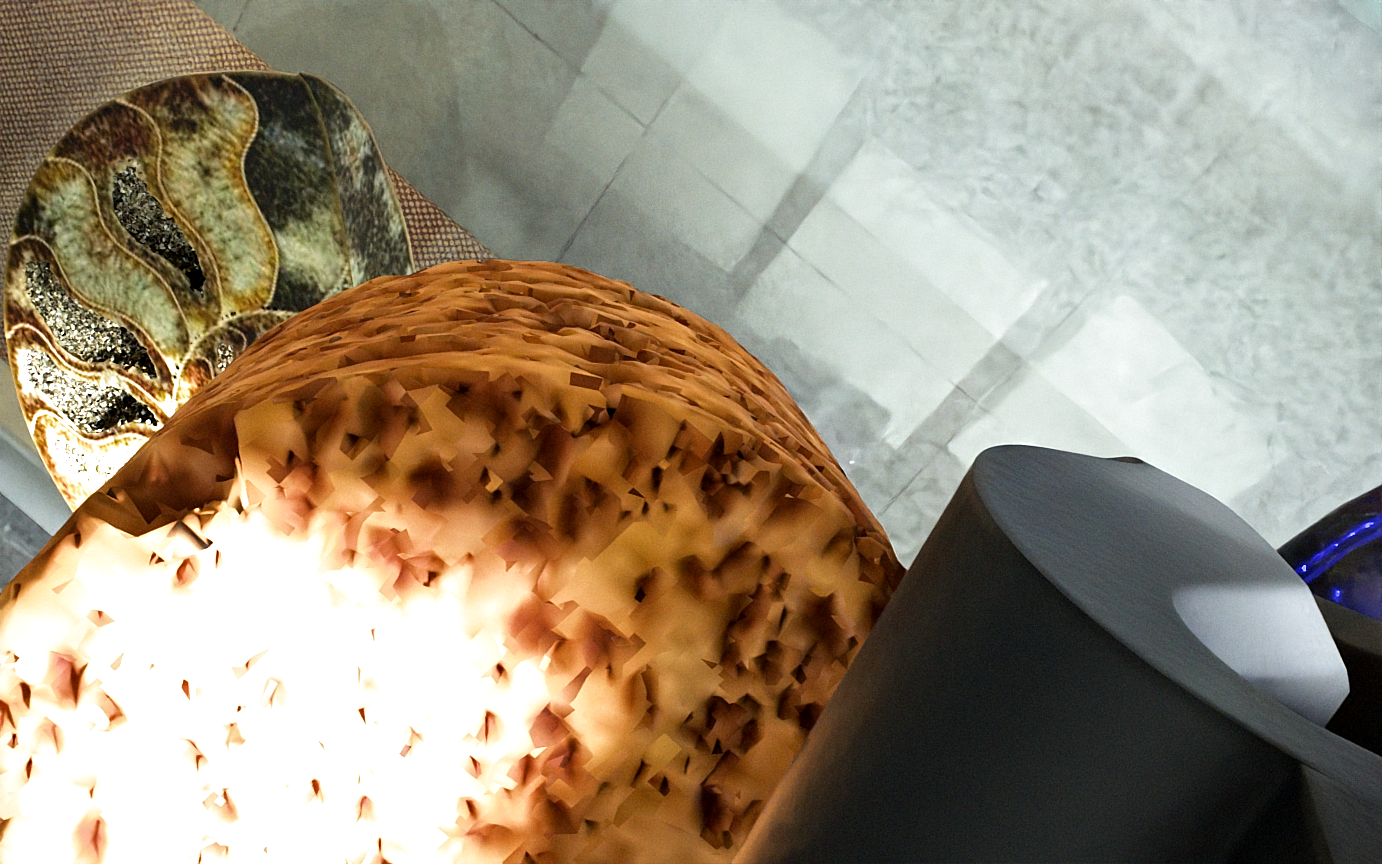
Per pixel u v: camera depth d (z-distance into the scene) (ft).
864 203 4.442
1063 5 4.032
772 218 4.563
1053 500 0.199
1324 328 4.120
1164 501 0.221
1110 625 0.173
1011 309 4.411
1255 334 4.192
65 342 1.034
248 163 0.919
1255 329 4.186
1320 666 0.216
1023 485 0.199
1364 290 4.045
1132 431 4.426
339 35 4.842
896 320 4.551
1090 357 4.383
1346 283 4.054
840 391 4.709
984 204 4.318
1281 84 3.919
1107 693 0.171
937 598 0.189
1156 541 0.204
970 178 4.302
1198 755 0.168
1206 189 4.087
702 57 4.443
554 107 4.674
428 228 4.994
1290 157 3.980
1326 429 4.225
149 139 0.937
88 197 0.973
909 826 0.185
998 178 4.274
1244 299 4.165
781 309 4.670
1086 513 0.201
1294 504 4.340
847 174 4.426
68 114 5.336
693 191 4.620
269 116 0.900
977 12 4.117
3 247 5.691
